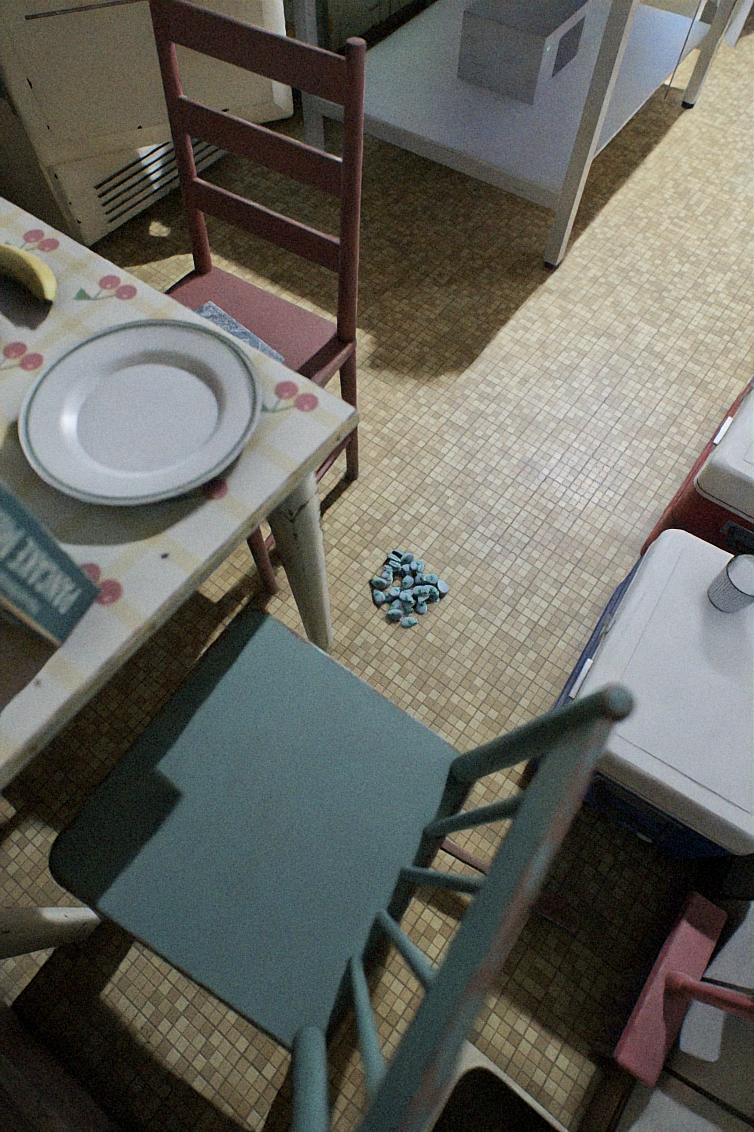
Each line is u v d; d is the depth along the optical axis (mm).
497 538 1508
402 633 1395
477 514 1538
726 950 953
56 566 539
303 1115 482
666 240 2013
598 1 2250
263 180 2140
